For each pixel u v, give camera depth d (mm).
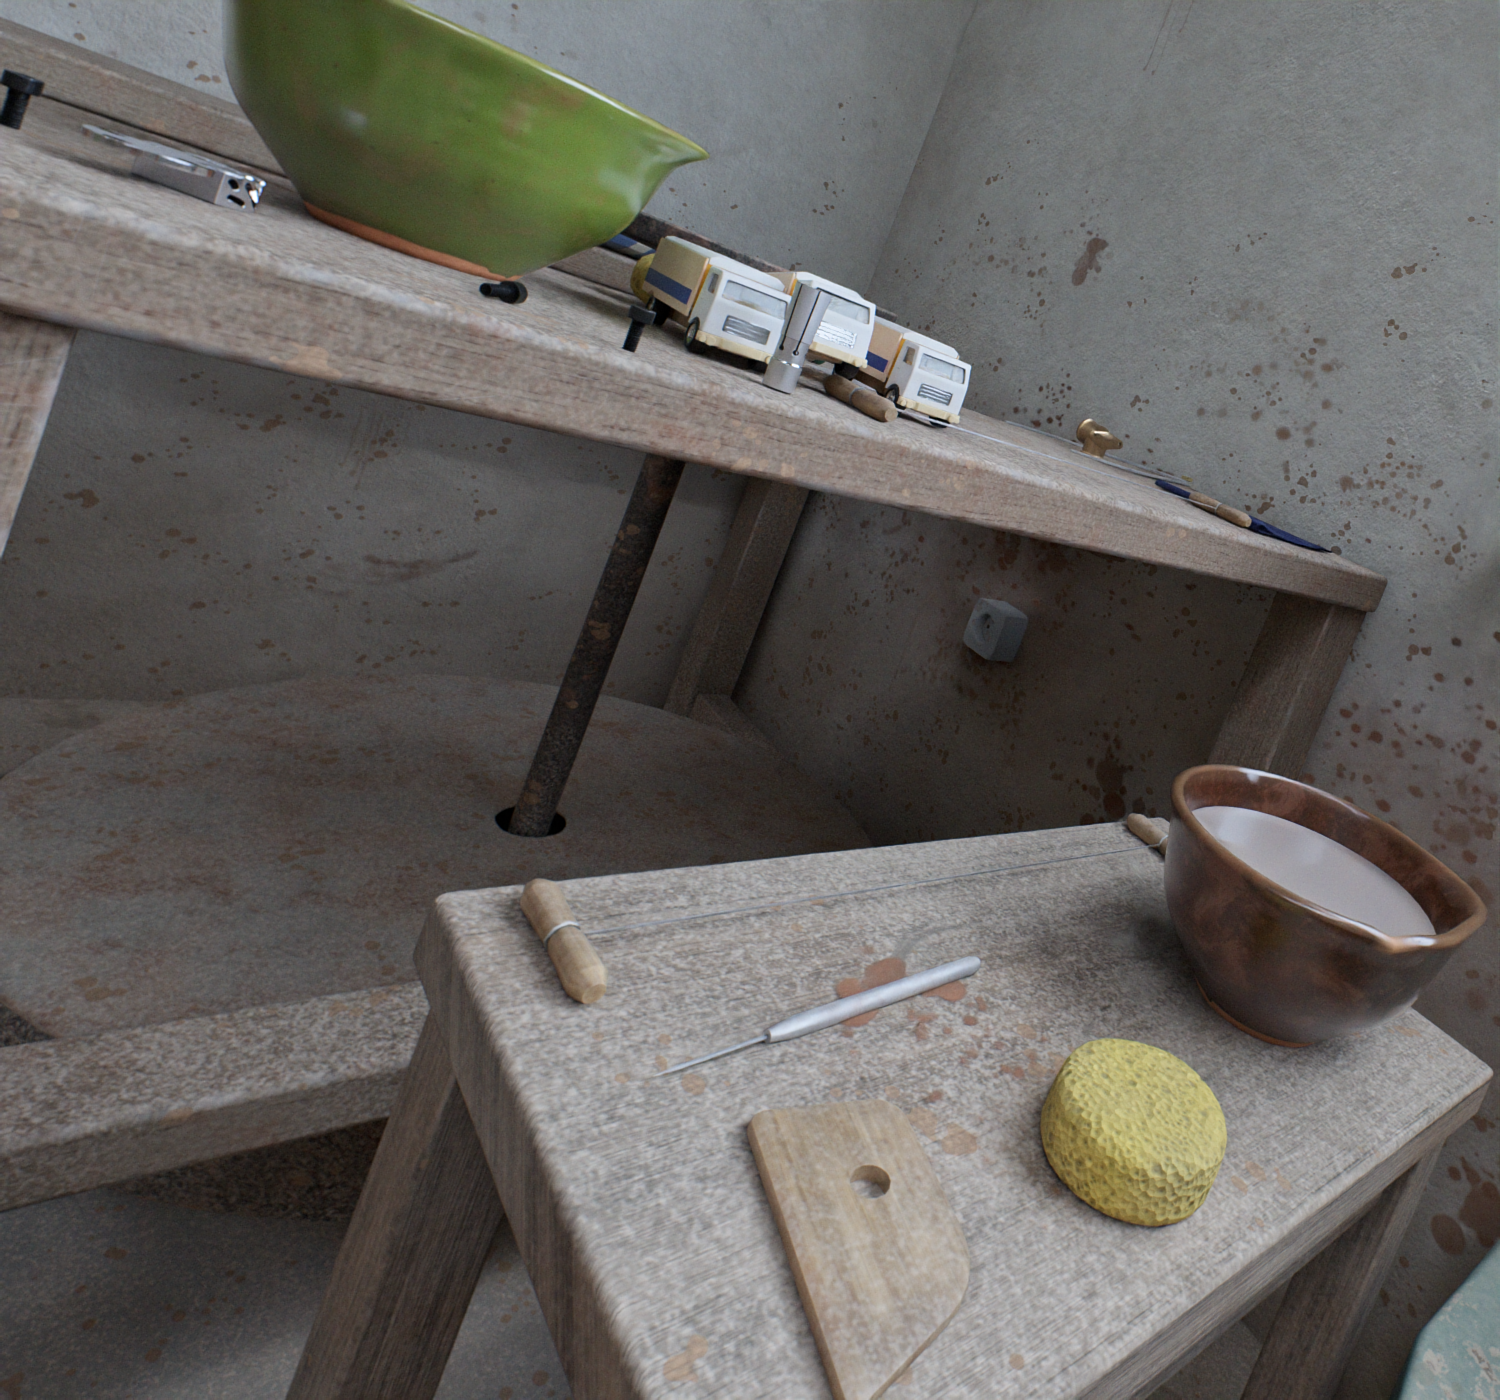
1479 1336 539
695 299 534
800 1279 291
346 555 1319
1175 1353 346
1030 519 615
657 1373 257
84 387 1098
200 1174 620
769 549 1643
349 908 784
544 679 1555
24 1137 441
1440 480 1021
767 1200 316
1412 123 1129
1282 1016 484
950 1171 355
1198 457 1219
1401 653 1012
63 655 1155
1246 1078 477
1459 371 1034
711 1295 281
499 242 469
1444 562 1003
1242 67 1304
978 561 1423
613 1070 341
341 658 1353
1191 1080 414
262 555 1256
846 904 486
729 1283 286
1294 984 469
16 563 1104
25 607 1120
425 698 1117
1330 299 1149
